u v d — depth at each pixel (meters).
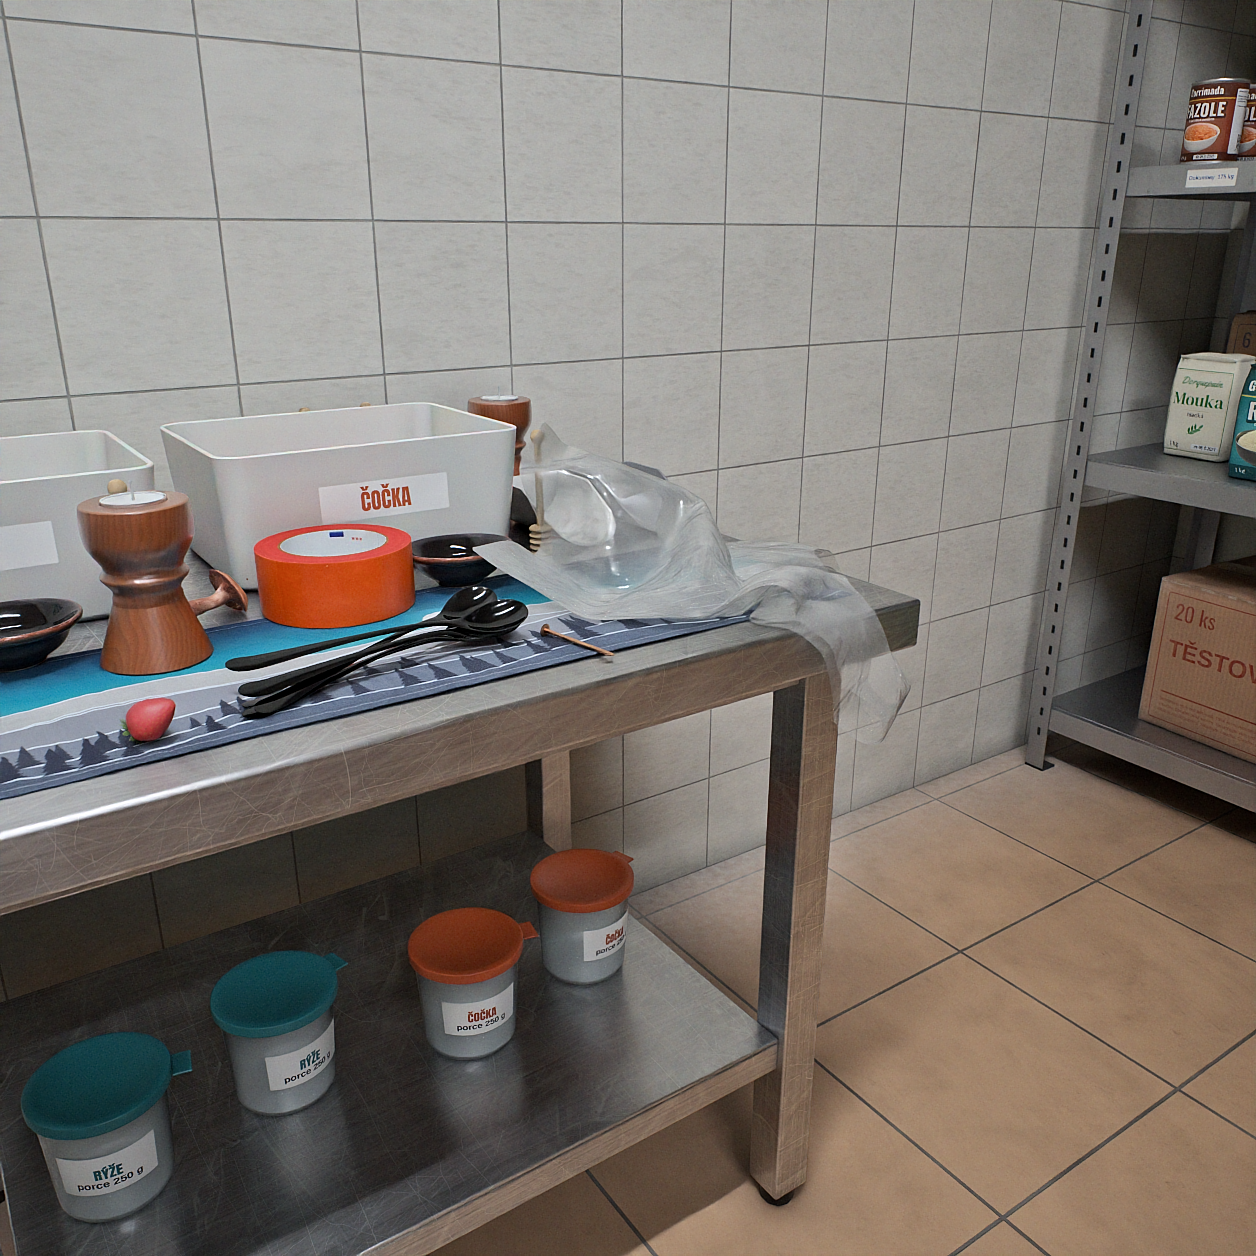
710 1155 1.119
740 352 1.394
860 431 1.556
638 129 1.223
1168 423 1.771
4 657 0.680
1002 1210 1.056
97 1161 0.777
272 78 0.999
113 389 0.998
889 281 1.505
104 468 0.934
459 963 0.934
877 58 1.385
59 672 0.700
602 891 1.037
